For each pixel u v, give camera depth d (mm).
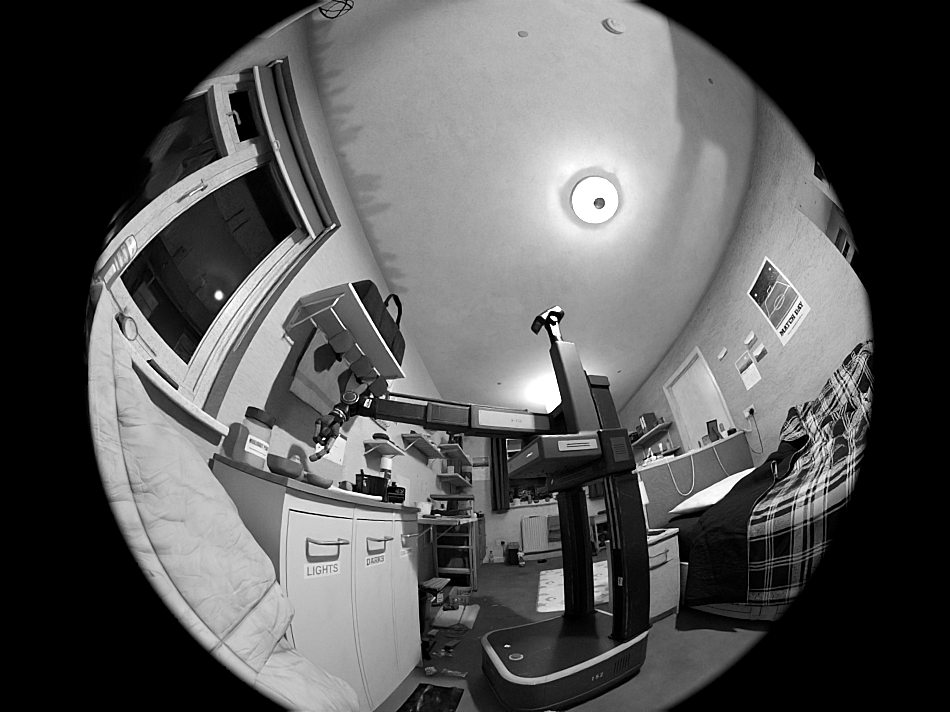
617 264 1541
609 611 752
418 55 435
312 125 579
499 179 1098
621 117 673
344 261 1117
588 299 1842
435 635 733
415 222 1302
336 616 263
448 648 606
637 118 645
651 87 422
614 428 797
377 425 1396
